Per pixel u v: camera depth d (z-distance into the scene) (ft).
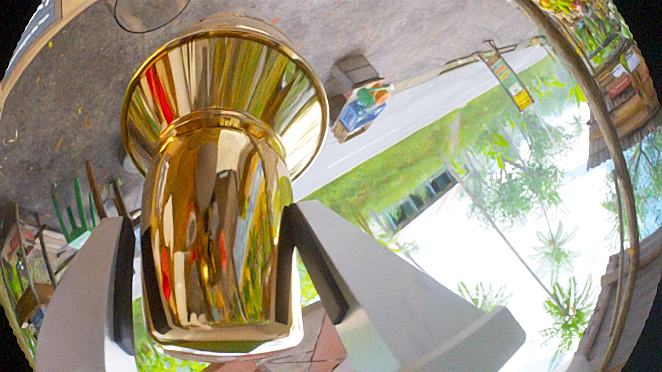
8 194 2.098
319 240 0.192
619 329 0.969
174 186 0.175
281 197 0.221
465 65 17.317
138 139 0.260
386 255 0.189
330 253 0.182
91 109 3.501
